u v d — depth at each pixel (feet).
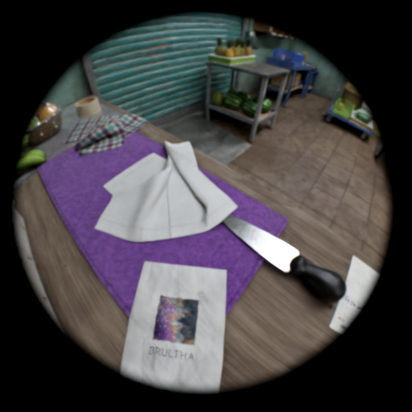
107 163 1.434
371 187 5.236
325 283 0.727
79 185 1.264
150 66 5.074
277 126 7.652
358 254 0.934
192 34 5.302
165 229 1.023
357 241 3.934
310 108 9.476
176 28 4.762
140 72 4.975
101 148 1.569
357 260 0.905
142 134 1.766
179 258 0.918
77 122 2.021
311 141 6.927
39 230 1.013
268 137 6.973
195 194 1.167
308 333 0.690
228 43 5.002
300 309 0.763
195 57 6.040
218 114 8.291
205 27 5.414
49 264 0.873
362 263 0.891
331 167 5.829
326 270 0.771
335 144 6.899
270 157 6.074
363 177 5.556
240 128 7.399
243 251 0.948
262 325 0.727
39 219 1.069
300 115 8.654
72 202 1.155
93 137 1.544
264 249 0.921
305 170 5.661
